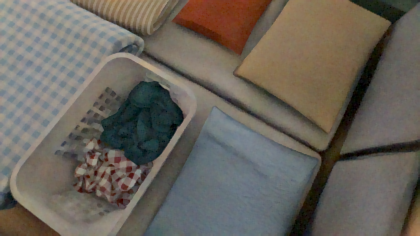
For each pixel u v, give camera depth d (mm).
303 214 977
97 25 942
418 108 615
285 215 772
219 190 776
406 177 533
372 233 527
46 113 829
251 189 773
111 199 821
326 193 814
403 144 611
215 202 765
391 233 492
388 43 1020
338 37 951
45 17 955
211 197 771
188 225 744
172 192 811
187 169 827
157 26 1074
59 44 932
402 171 549
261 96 1016
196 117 983
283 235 769
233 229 740
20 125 817
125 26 1034
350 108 1118
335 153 1007
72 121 762
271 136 968
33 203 646
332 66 919
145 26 1012
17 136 802
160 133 902
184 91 748
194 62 1062
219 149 826
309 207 960
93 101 803
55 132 723
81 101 756
